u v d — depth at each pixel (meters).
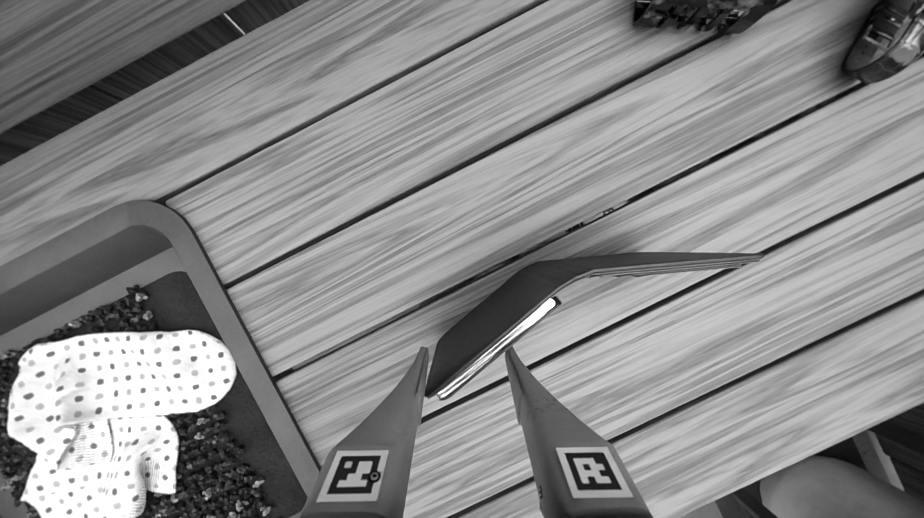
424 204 0.262
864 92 0.255
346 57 0.258
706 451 0.269
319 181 0.262
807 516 0.825
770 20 0.253
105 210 0.265
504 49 0.256
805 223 0.260
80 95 0.328
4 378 0.316
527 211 0.262
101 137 0.262
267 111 0.260
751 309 0.263
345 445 0.109
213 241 0.265
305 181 0.262
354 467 0.100
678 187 0.260
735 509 1.008
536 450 0.115
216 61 0.259
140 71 0.333
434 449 0.271
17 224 0.266
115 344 0.304
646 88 0.257
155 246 0.295
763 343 0.265
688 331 0.265
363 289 0.266
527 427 0.129
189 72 0.259
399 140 0.260
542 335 0.266
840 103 0.256
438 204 0.262
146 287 0.313
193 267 0.262
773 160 0.258
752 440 0.268
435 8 0.255
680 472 0.270
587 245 0.262
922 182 0.258
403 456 0.110
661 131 0.258
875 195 0.269
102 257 0.279
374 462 0.102
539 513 0.273
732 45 0.255
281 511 0.322
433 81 0.258
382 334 0.267
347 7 0.256
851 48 0.252
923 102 0.255
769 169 0.258
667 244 0.262
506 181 0.261
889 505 0.742
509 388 0.268
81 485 0.306
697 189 0.260
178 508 0.314
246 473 0.316
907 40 0.216
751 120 0.257
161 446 0.306
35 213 0.266
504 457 0.271
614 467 0.099
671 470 0.270
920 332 0.263
